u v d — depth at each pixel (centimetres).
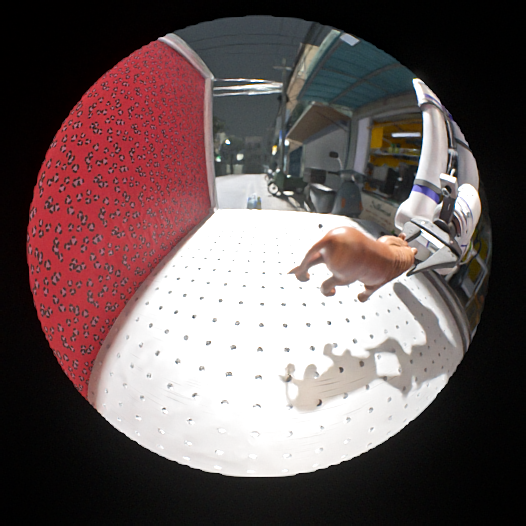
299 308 26.5
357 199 126.8
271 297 29.2
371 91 64.6
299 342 20.0
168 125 28.8
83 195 10.3
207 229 59.9
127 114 12.2
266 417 9.0
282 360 17.3
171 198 41.9
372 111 103.8
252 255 43.1
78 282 9.9
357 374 12.7
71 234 8.7
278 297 29.2
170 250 44.1
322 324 22.7
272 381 14.3
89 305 11.6
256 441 5.1
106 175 14.9
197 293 29.2
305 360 17.0
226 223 65.9
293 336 21.1
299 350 18.7
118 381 7.0
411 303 21.7
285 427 7.3
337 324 22.3
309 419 7.9
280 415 9.2
